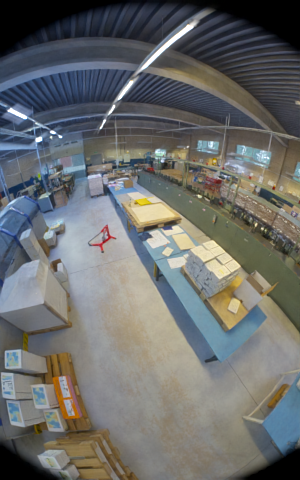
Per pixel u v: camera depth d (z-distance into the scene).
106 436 0.584
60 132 6.579
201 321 1.576
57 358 1.330
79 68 0.896
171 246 2.728
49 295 1.546
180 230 3.179
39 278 1.460
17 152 6.534
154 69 1.280
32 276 1.383
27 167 7.906
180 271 2.232
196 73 1.464
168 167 13.986
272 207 3.340
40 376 1.028
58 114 3.462
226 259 1.658
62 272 2.462
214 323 1.539
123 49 0.780
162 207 3.771
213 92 1.943
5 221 2.057
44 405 0.605
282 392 0.733
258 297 1.315
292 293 1.721
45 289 1.475
